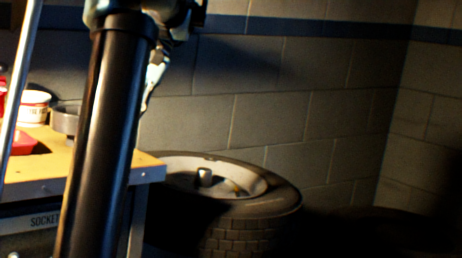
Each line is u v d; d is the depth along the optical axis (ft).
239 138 7.220
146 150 6.493
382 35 8.194
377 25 8.075
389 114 8.790
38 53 5.492
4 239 3.559
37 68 5.528
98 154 1.920
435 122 8.306
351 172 8.665
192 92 6.623
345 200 8.776
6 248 3.583
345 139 8.372
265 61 7.108
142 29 1.994
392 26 8.259
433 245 8.228
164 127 6.541
